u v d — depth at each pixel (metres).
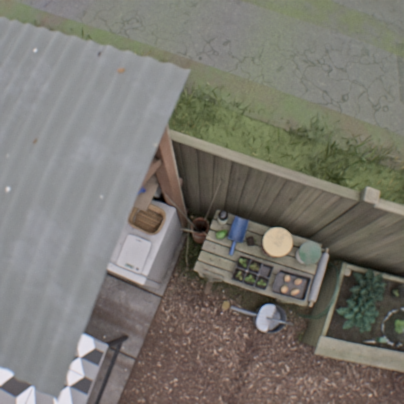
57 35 1.214
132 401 2.326
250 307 2.771
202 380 2.448
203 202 2.722
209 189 2.359
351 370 2.455
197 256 2.964
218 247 2.278
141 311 2.724
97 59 1.179
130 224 2.181
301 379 2.437
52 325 0.884
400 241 2.038
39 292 0.920
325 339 2.224
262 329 2.457
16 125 1.111
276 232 2.166
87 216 0.999
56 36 1.212
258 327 2.466
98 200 1.018
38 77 1.166
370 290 2.281
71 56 1.192
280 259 2.242
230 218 2.375
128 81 1.151
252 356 2.555
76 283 0.918
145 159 1.056
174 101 1.108
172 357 2.544
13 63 1.198
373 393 2.347
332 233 2.316
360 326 2.177
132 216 2.262
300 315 2.705
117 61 1.176
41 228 0.985
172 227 2.450
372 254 2.466
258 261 2.189
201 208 2.919
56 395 0.799
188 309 2.758
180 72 1.155
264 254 2.258
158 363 2.511
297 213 2.171
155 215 2.300
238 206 2.493
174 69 1.150
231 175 2.017
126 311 2.718
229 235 2.285
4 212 1.001
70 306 0.893
